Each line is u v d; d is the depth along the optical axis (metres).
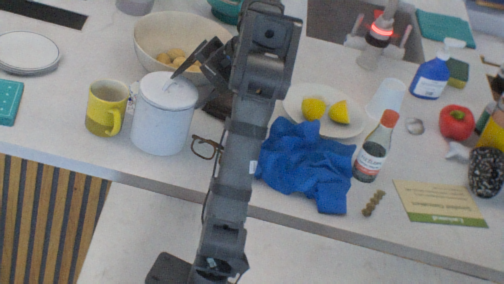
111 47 1.800
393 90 1.738
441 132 1.774
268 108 1.125
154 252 1.279
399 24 2.358
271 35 1.178
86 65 1.722
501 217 1.594
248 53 1.131
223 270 1.178
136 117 1.507
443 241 1.499
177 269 1.247
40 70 1.637
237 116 1.131
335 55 1.981
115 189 1.378
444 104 1.897
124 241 1.284
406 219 1.528
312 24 2.402
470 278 1.386
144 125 1.492
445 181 1.651
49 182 1.934
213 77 1.380
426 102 1.888
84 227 2.012
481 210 1.598
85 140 1.518
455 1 2.384
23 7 1.859
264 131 1.134
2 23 1.786
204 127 1.630
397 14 2.341
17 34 1.720
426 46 2.117
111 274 1.224
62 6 1.900
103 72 1.714
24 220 2.031
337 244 1.383
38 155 1.477
